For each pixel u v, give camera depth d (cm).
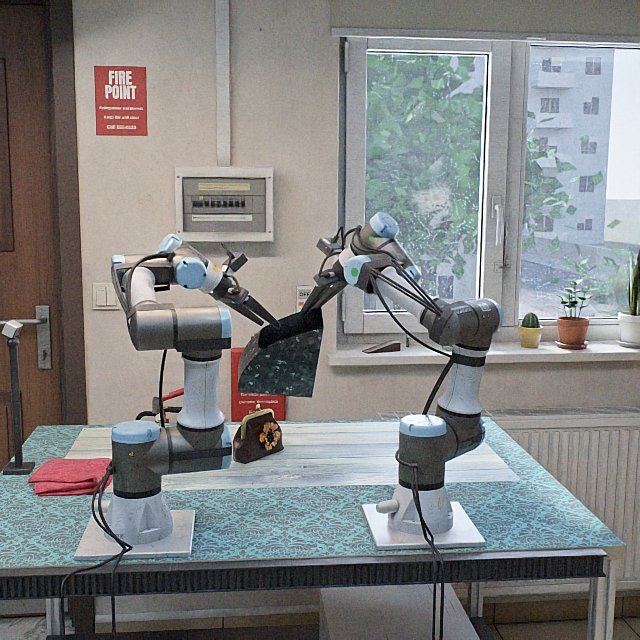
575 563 158.7
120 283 170.0
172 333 153.4
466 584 279.6
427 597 215.5
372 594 216.9
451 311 159.7
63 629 147.5
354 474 200.3
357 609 209.2
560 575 158.8
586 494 279.8
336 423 242.3
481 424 176.5
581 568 159.0
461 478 198.1
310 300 193.9
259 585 153.5
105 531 152.8
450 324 159.4
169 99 258.1
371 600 213.8
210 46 257.1
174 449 160.2
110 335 267.0
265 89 260.8
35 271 280.4
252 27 257.6
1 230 277.2
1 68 268.9
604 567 163.8
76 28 252.0
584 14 266.4
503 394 284.7
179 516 171.8
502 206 283.5
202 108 259.6
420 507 158.3
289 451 216.9
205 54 257.3
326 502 182.9
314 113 263.6
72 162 256.5
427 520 163.4
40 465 205.3
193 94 258.7
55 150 268.0
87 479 187.6
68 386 266.7
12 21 267.8
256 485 192.6
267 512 177.2
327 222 269.3
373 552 158.4
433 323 161.2
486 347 169.1
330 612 207.7
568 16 266.0
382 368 278.6
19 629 290.9
